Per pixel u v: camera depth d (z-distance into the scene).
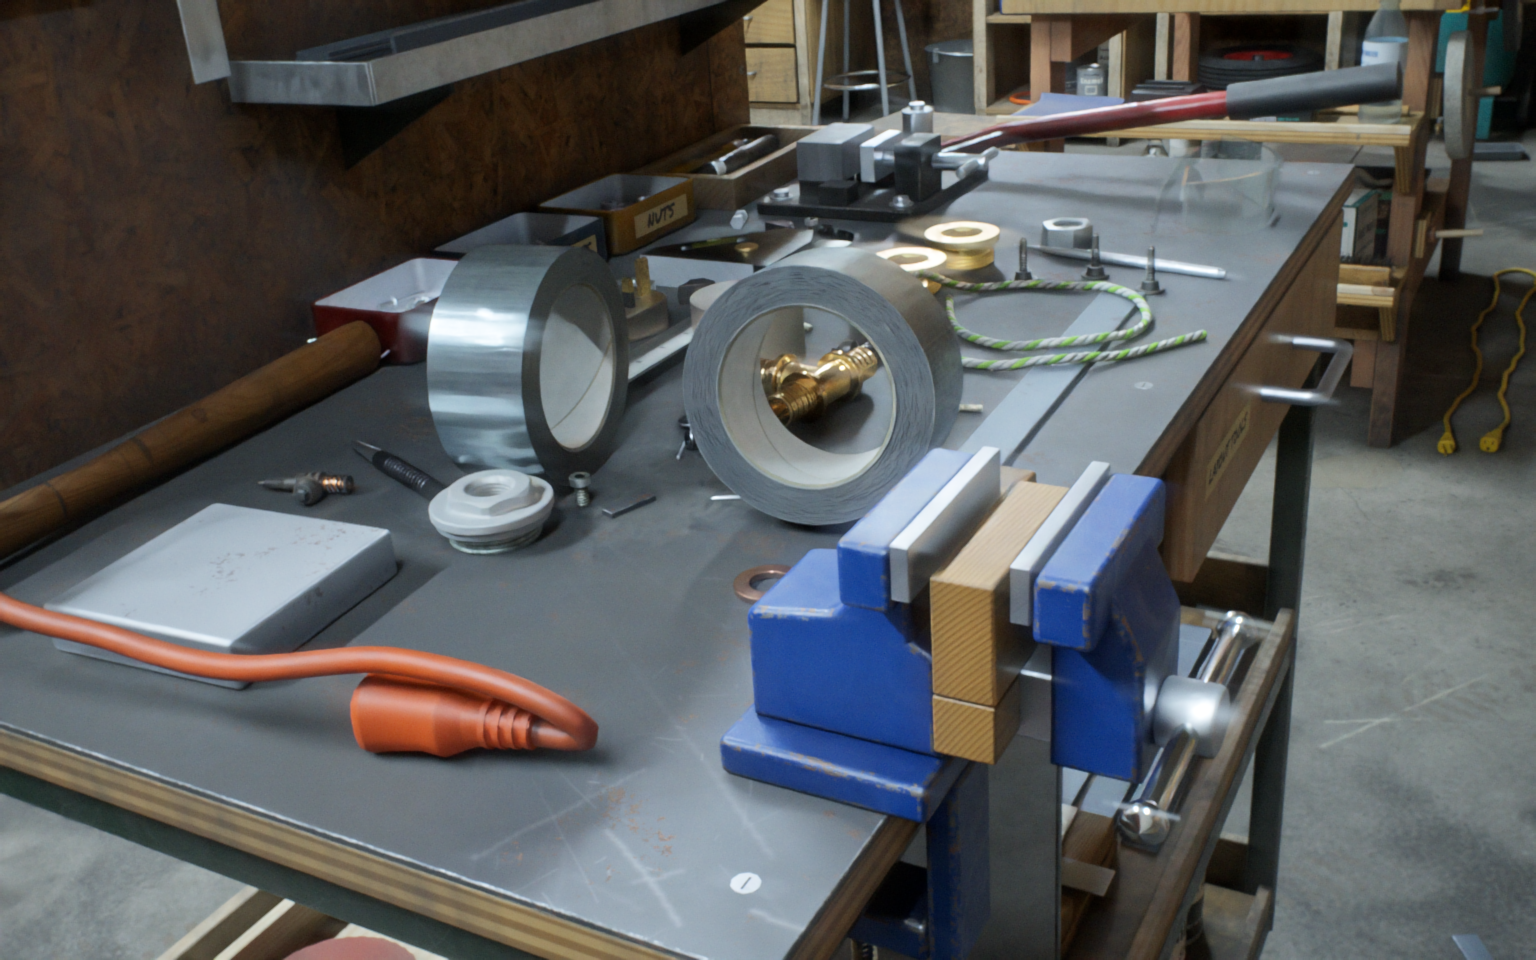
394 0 0.976
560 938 0.450
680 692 0.550
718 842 0.469
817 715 0.492
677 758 0.512
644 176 1.177
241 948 0.969
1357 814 1.800
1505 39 3.261
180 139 0.845
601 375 0.751
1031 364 0.813
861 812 0.477
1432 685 2.034
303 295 0.942
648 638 0.587
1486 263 3.638
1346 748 1.921
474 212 1.074
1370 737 1.938
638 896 0.448
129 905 1.822
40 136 0.769
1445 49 4.577
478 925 0.468
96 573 0.628
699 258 0.998
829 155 1.148
